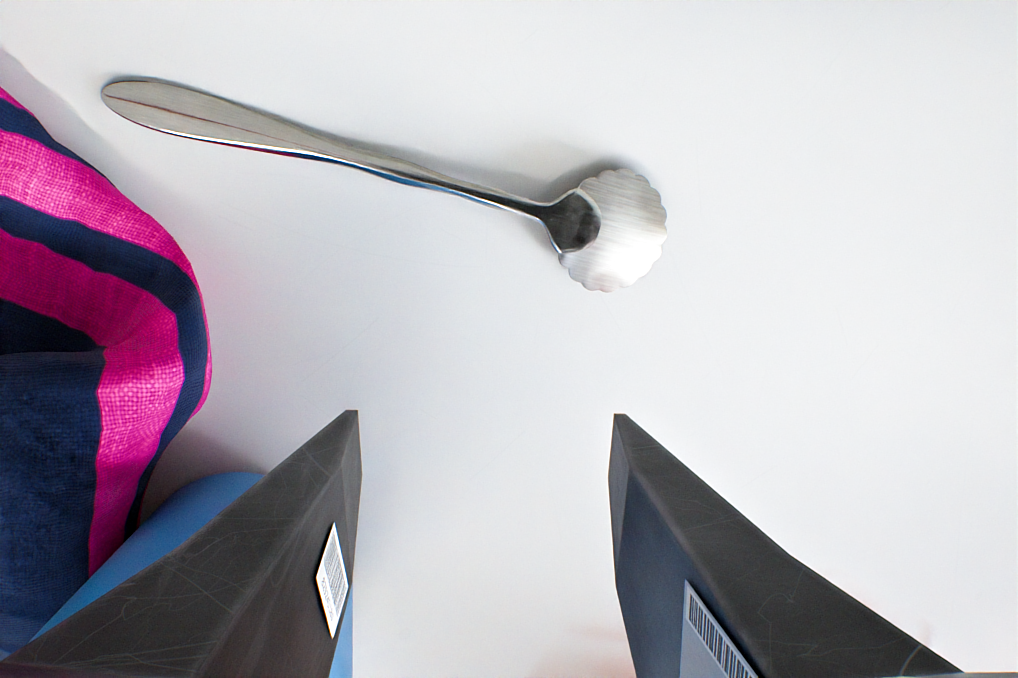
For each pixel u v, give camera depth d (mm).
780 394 223
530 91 202
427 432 222
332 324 214
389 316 214
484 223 209
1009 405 227
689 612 90
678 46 200
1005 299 219
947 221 213
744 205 210
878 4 199
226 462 222
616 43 200
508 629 237
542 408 221
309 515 98
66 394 176
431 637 237
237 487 207
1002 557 240
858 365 222
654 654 103
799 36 201
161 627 76
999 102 206
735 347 219
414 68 199
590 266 207
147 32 194
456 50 199
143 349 186
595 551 232
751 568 88
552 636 238
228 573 85
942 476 232
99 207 194
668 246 212
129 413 181
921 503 233
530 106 203
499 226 209
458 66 200
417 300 213
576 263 207
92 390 178
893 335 221
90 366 181
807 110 205
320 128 202
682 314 217
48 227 195
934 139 208
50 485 174
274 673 90
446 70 200
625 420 122
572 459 225
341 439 115
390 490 225
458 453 223
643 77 202
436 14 196
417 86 200
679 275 214
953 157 209
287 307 212
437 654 238
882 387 224
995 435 229
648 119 204
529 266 212
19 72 195
